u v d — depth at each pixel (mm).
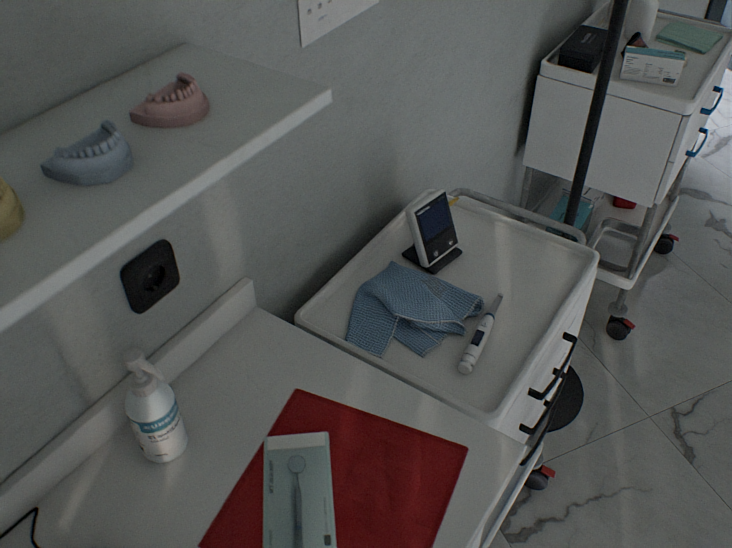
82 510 865
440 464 912
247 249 1090
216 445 938
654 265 2538
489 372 1120
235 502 872
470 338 1150
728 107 3439
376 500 874
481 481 894
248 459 921
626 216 2373
